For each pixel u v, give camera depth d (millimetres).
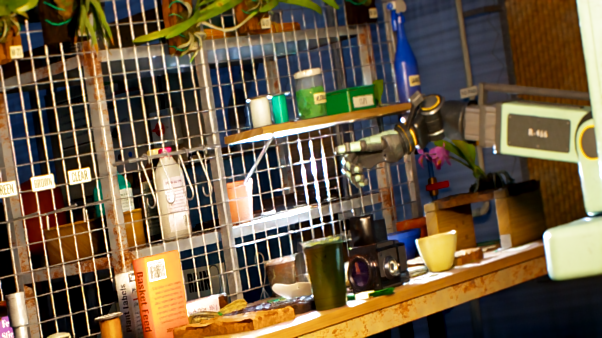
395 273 3710
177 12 4113
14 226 4268
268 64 5124
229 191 4469
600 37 3205
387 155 3707
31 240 7473
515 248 4125
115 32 7704
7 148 4271
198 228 4713
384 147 3690
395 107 4596
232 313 3675
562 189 6370
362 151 3685
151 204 4521
